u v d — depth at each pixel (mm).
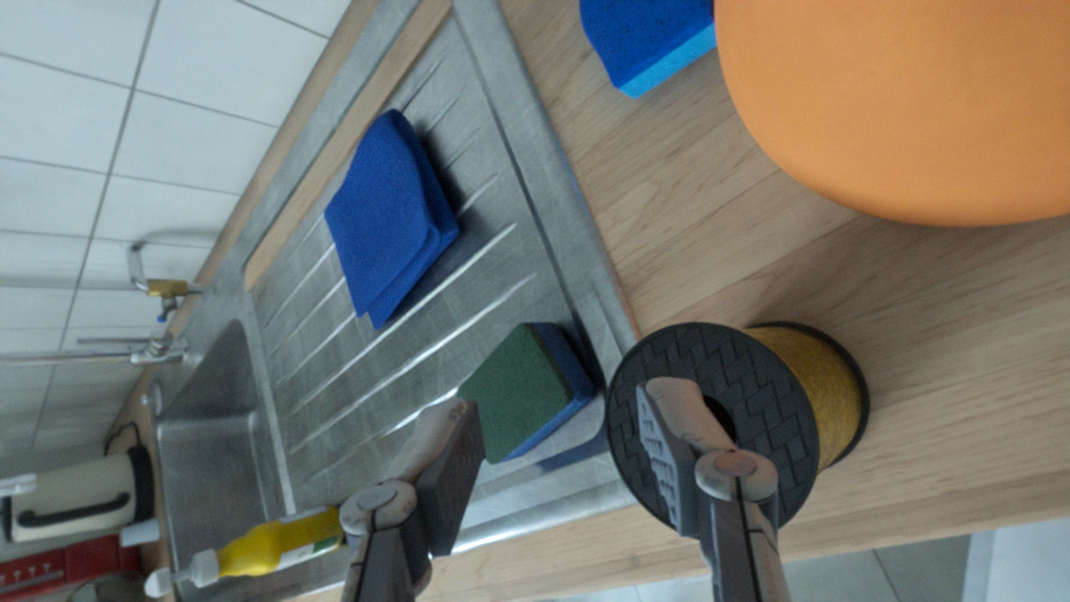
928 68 112
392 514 77
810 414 161
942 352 219
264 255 694
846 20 115
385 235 466
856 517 241
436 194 438
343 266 513
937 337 220
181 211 730
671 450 86
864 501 239
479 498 412
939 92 115
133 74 525
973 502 213
